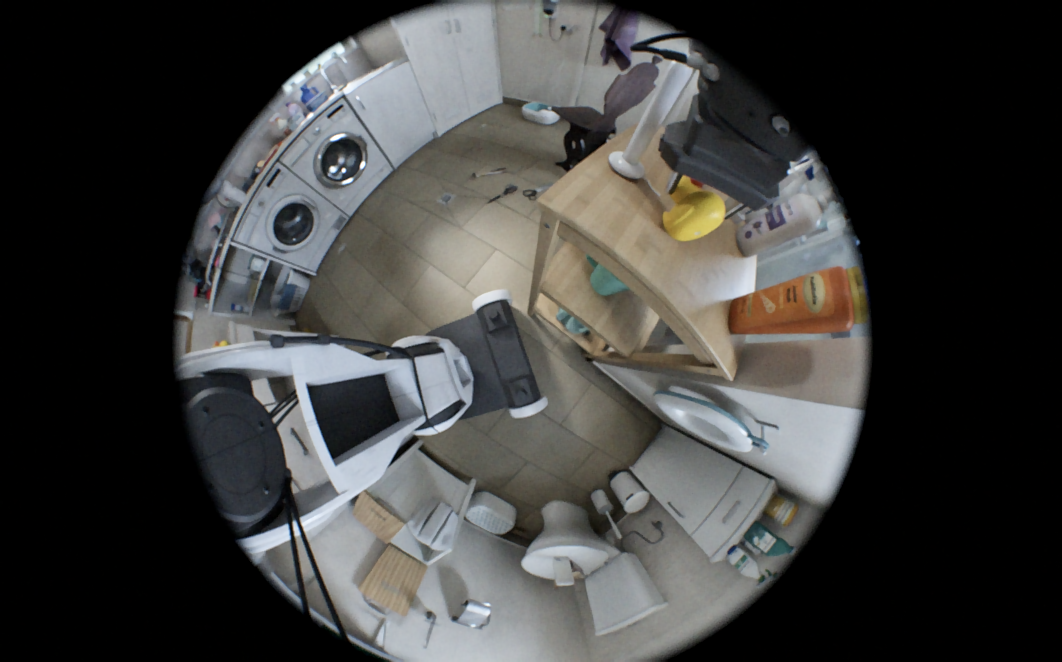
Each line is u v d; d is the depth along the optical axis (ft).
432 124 2.890
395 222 3.313
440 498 2.184
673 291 0.597
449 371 1.178
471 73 1.880
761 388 0.441
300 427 1.126
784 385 0.317
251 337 0.974
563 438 3.152
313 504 0.200
